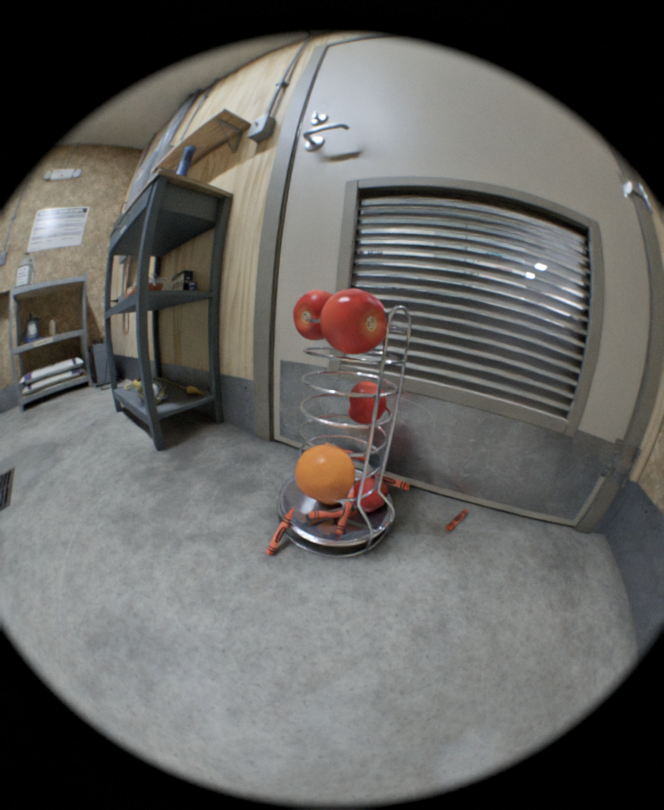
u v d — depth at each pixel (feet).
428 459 1.770
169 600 0.764
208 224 1.792
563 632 0.473
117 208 2.903
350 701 0.458
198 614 0.752
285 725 0.320
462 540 1.355
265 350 2.099
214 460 2.028
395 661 0.642
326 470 0.895
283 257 1.739
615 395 0.854
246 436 2.539
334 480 0.893
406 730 0.283
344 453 0.984
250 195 1.605
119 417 2.571
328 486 0.890
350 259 1.502
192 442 2.269
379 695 0.480
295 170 1.335
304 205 1.469
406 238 1.308
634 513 0.696
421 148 0.862
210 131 1.028
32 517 0.655
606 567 0.711
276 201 1.502
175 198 1.219
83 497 1.140
